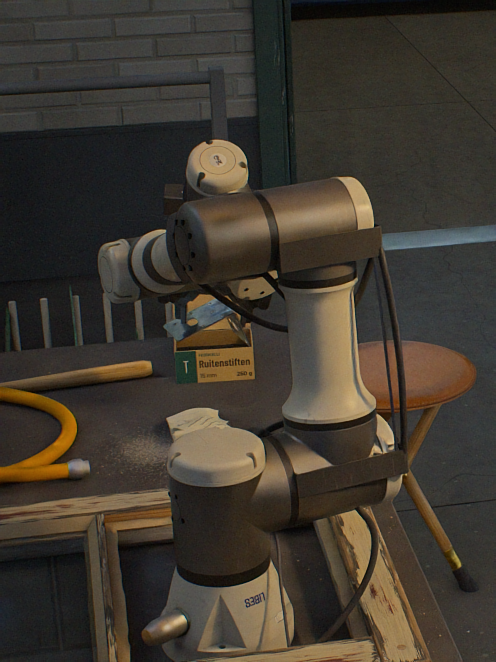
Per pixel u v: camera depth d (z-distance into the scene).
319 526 1.818
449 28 8.110
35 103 4.818
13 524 1.789
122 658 1.581
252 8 4.875
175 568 1.639
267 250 1.545
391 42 7.835
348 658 1.562
